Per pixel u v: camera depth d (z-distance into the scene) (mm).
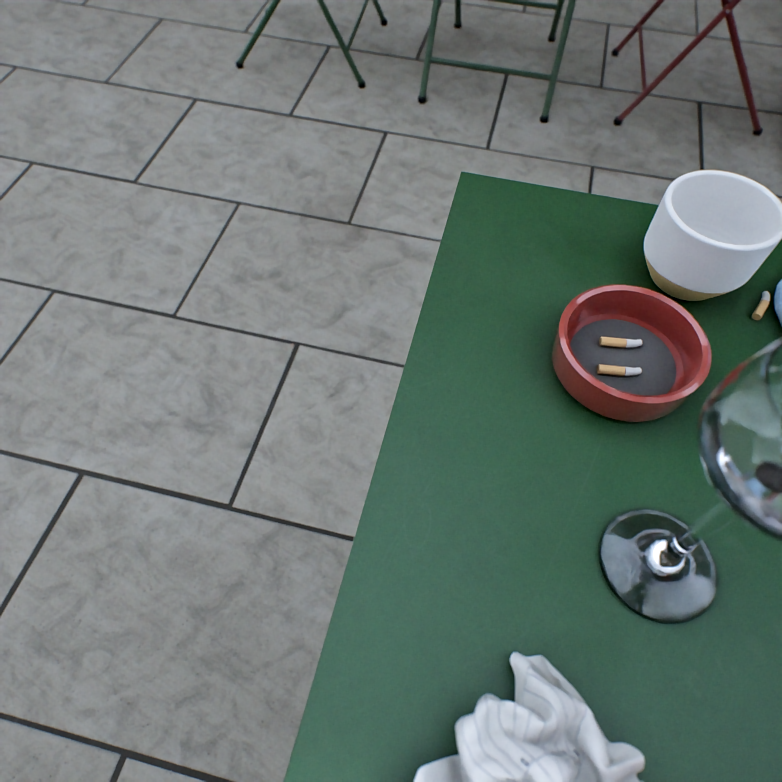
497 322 485
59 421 1237
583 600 368
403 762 321
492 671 345
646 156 1745
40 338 1350
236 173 1670
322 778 316
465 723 300
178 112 1819
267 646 1012
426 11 2173
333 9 2166
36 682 977
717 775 321
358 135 1776
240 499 1151
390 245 1530
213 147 1731
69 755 925
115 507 1139
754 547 388
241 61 1930
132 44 2012
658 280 491
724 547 388
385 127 1798
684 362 454
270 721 952
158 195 1617
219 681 982
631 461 419
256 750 931
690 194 489
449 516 395
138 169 1673
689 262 452
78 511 1134
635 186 1671
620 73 1975
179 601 1048
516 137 1782
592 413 440
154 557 1089
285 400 1274
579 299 452
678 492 408
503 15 2164
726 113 1865
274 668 994
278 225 1562
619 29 2125
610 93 1914
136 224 1554
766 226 466
